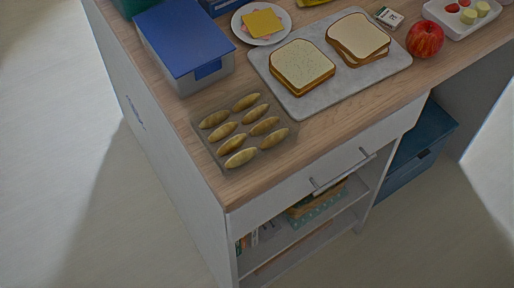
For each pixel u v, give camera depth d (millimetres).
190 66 930
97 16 1315
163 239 1684
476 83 1595
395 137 1117
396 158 1572
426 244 1668
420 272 1608
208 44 967
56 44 2284
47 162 1881
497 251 1651
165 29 994
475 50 1057
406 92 984
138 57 1049
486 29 1097
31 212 1750
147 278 1601
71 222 1725
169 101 973
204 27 998
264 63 1024
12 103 2064
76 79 2147
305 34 1079
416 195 1784
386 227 1707
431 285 1582
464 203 1763
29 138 1951
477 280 1591
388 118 1002
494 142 1928
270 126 922
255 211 922
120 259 1641
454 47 1063
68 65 2200
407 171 1681
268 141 892
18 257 1647
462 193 1788
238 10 1120
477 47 1062
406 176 1725
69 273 1612
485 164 1865
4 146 1928
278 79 986
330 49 1049
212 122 926
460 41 1074
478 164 1865
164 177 1606
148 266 1626
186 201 1340
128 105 1634
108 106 2051
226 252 1078
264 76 1002
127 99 1575
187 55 948
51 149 1918
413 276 1600
